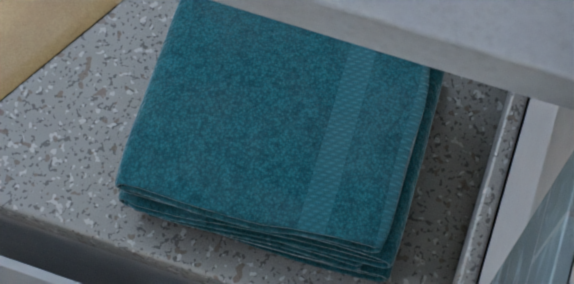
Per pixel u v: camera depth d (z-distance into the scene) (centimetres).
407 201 81.3
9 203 87.2
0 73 91.2
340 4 39.4
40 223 87.9
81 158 88.7
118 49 92.7
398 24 39.2
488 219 80.5
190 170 80.1
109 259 93.4
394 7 39.4
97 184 87.9
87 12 93.6
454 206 87.3
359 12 39.3
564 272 38.1
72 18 93.3
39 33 92.7
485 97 91.0
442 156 88.9
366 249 78.8
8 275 92.2
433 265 85.3
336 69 83.4
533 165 65.0
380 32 40.0
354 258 80.9
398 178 80.2
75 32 93.0
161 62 83.8
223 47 84.0
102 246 87.9
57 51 92.4
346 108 82.1
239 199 79.4
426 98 83.1
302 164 80.1
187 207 80.1
